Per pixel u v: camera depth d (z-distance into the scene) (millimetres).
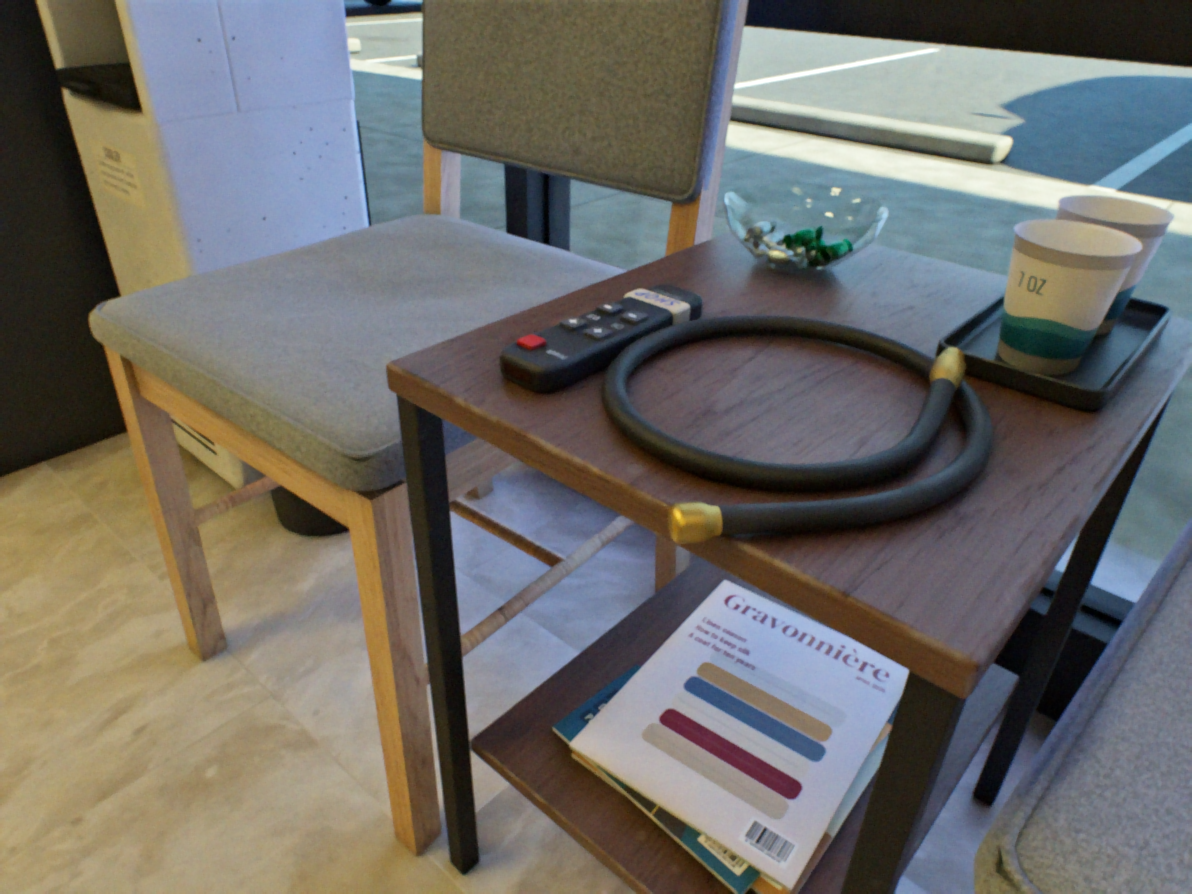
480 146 1001
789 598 380
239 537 1279
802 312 631
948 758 735
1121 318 622
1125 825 352
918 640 341
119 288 1359
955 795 916
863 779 709
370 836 862
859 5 817
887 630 349
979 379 539
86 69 1182
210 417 776
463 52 967
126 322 798
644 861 648
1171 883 330
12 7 1189
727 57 799
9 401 1372
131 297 834
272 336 746
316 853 845
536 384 506
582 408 497
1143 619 474
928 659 341
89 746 949
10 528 1288
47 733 964
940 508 416
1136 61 744
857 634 361
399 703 735
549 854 848
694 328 572
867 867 420
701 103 811
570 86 890
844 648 826
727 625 851
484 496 1384
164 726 975
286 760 938
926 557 383
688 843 651
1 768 923
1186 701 410
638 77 837
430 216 1077
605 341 535
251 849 847
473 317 789
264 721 984
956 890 824
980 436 450
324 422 637
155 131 1059
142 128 1065
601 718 747
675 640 831
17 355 1356
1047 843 350
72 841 851
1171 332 611
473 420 500
